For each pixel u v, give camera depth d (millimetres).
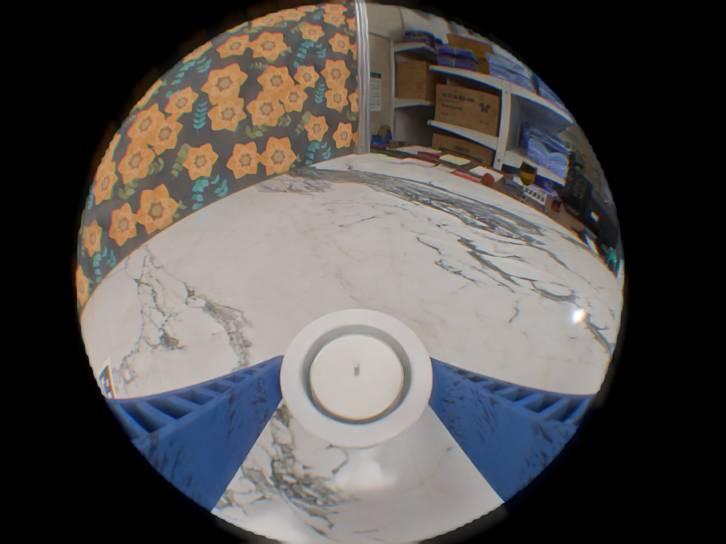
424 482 66
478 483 57
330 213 240
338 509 57
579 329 110
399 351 91
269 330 132
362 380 81
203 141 229
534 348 110
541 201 706
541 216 257
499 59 507
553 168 822
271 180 342
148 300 148
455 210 247
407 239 200
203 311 142
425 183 313
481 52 704
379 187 296
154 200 214
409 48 903
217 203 290
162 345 117
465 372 63
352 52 285
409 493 62
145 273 177
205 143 233
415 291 153
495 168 1100
